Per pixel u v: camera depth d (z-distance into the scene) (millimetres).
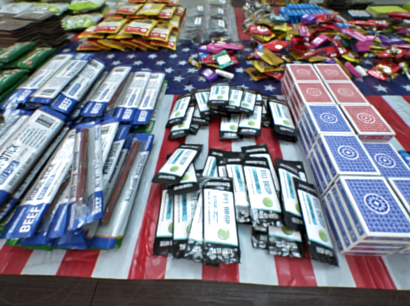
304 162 441
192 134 499
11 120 438
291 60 756
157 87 586
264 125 516
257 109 532
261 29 773
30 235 291
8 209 340
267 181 374
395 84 635
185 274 306
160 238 335
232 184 371
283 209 337
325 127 400
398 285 291
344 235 310
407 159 416
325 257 304
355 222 287
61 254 328
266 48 661
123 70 617
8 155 366
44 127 428
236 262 292
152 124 532
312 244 307
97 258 323
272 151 463
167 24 979
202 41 855
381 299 282
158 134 508
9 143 375
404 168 355
